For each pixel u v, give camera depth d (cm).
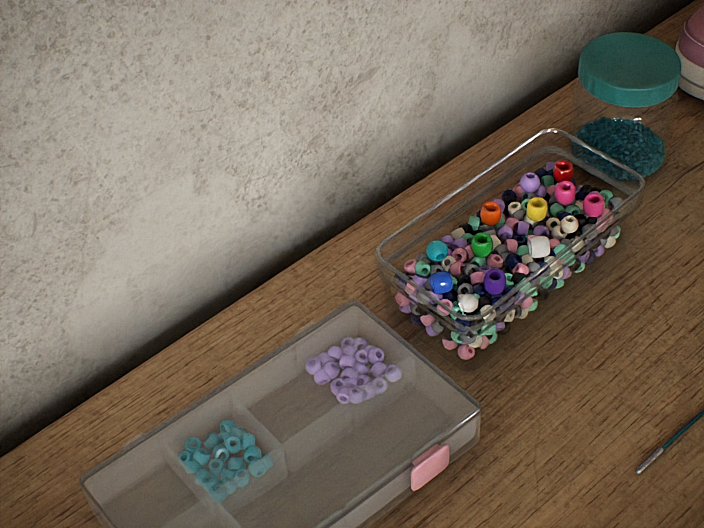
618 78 64.4
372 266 65.2
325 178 67.0
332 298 63.6
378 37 63.5
